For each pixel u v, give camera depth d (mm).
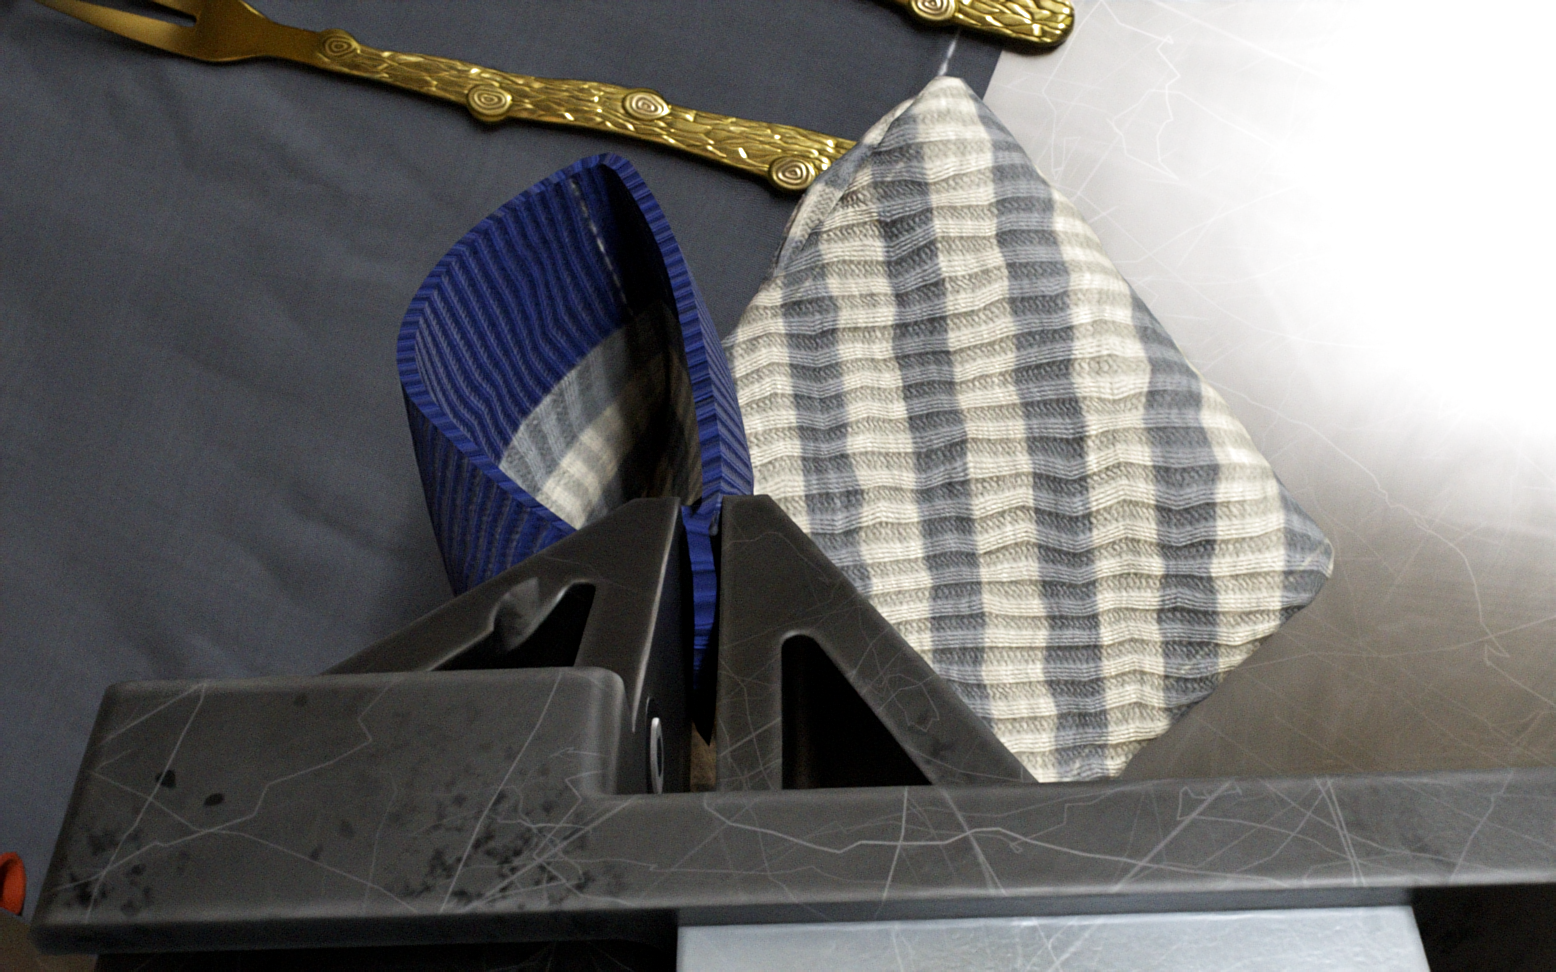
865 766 132
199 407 269
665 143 252
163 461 270
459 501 160
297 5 270
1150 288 240
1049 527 228
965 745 122
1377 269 234
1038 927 87
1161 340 226
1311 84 237
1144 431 222
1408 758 229
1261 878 86
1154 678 229
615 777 93
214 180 271
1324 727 232
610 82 258
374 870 88
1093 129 243
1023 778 119
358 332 264
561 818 90
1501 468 229
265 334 268
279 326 267
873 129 242
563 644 128
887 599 237
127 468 271
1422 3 235
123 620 270
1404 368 232
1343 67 236
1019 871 87
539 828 90
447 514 162
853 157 242
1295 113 237
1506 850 86
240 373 268
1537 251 230
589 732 94
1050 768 235
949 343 230
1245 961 86
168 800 92
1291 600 221
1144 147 241
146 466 271
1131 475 223
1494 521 229
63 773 271
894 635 129
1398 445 232
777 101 252
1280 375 236
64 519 273
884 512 236
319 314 266
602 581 124
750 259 252
